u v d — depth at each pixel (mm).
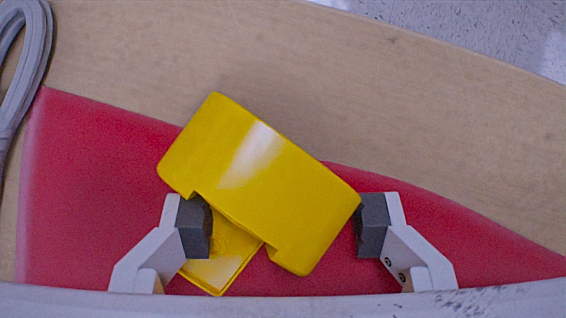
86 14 164
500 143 162
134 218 173
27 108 166
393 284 171
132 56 165
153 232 140
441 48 159
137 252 133
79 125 169
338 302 112
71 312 107
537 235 166
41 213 176
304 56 162
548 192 164
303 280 173
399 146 165
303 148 167
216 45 163
